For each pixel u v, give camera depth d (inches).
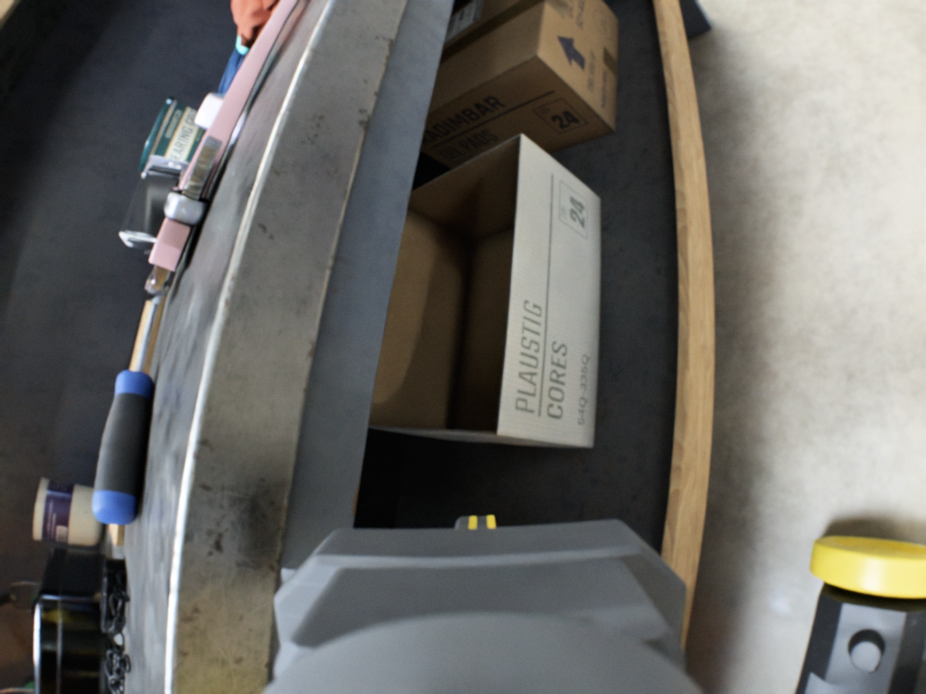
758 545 26.29
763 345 29.80
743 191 33.32
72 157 26.03
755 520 26.99
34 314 24.22
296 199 7.40
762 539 26.22
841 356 25.36
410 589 4.04
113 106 27.95
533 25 29.09
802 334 27.76
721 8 37.57
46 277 24.87
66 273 25.85
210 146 10.38
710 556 28.52
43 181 24.64
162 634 5.62
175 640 5.34
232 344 6.53
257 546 6.44
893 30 24.27
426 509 39.56
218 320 6.45
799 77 30.60
